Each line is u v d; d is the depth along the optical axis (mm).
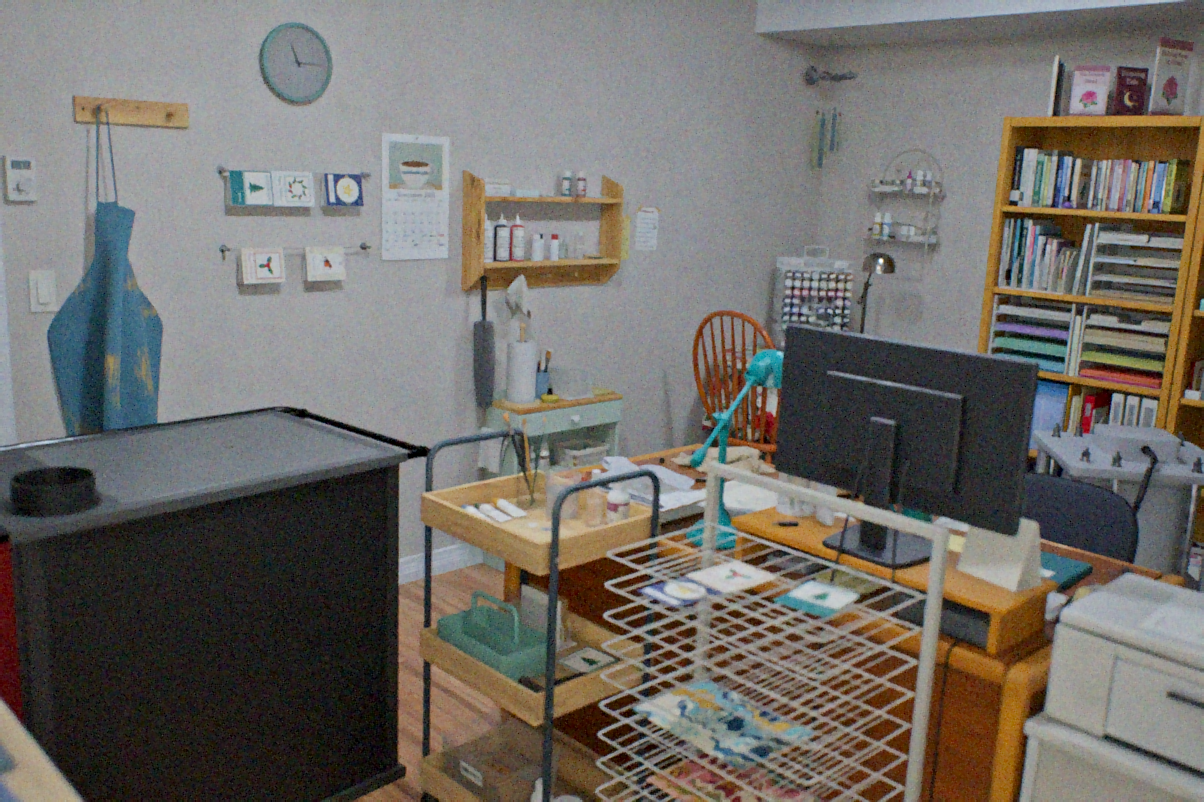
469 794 2462
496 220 4099
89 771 2175
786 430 2297
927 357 2037
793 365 2264
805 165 5337
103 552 2120
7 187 2927
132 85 3119
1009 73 4699
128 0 3071
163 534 2207
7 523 2016
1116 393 4241
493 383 4091
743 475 2189
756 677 2353
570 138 4276
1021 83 4666
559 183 4279
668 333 4871
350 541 2561
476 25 3883
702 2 4645
